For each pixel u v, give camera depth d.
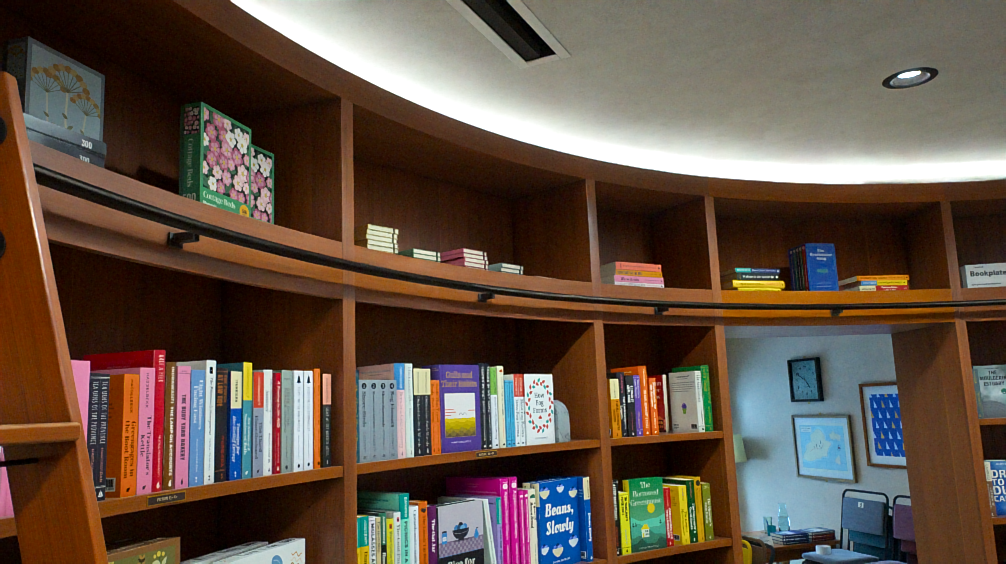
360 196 2.375
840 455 6.265
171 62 1.693
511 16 2.112
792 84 2.414
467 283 2.145
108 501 1.211
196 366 1.472
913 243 3.428
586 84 2.348
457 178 2.624
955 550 3.206
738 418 7.564
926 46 2.189
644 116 2.631
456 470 2.527
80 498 0.824
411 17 1.908
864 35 2.105
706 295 2.908
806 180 3.499
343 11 1.867
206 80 1.789
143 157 1.745
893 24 2.050
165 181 1.803
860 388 6.053
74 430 0.825
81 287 1.557
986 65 2.336
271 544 1.685
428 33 1.992
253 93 1.871
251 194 1.766
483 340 2.703
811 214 3.358
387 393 1.962
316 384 1.756
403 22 1.930
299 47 1.795
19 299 0.861
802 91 2.473
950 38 2.146
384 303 1.967
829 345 6.407
